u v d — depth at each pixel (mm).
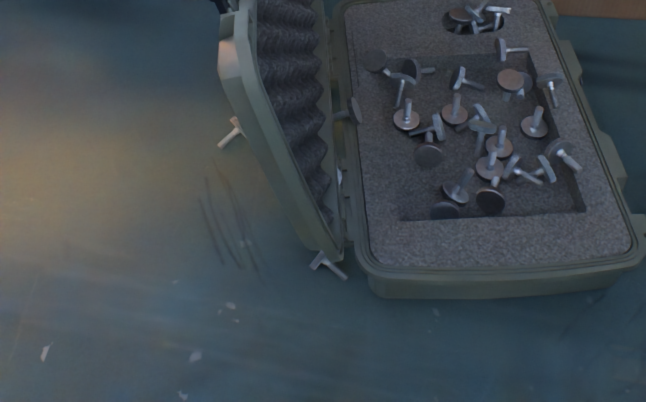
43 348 877
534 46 1110
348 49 1114
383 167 955
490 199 926
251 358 863
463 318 893
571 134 988
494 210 931
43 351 874
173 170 1061
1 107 1155
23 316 906
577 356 856
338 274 926
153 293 924
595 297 909
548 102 1029
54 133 1115
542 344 868
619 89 1156
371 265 851
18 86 1187
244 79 638
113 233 988
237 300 916
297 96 829
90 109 1148
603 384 834
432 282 841
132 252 967
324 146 925
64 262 958
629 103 1135
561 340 871
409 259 859
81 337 885
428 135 1008
